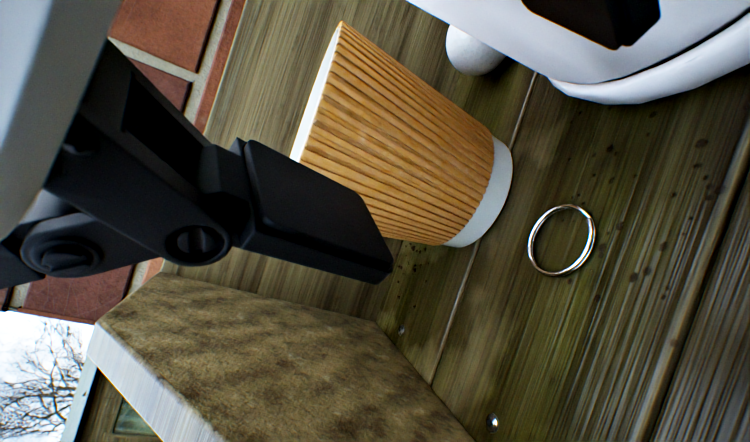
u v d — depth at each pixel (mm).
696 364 95
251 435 114
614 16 59
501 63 238
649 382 104
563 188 156
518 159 191
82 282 284
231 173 69
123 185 50
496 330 168
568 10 68
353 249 78
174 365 138
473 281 195
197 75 293
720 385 90
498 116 222
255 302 245
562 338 135
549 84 186
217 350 161
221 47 294
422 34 283
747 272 91
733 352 89
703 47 100
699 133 112
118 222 54
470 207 181
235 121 248
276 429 121
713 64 103
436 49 288
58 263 60
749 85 103
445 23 288
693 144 113
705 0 88
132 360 136
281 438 117
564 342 133
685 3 89
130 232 56
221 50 294
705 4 89
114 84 53
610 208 132
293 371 165
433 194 171
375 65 153
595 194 140
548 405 132
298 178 84
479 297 186
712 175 105
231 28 294
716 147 106
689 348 98
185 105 293
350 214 91
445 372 194
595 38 68
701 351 95
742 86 105
